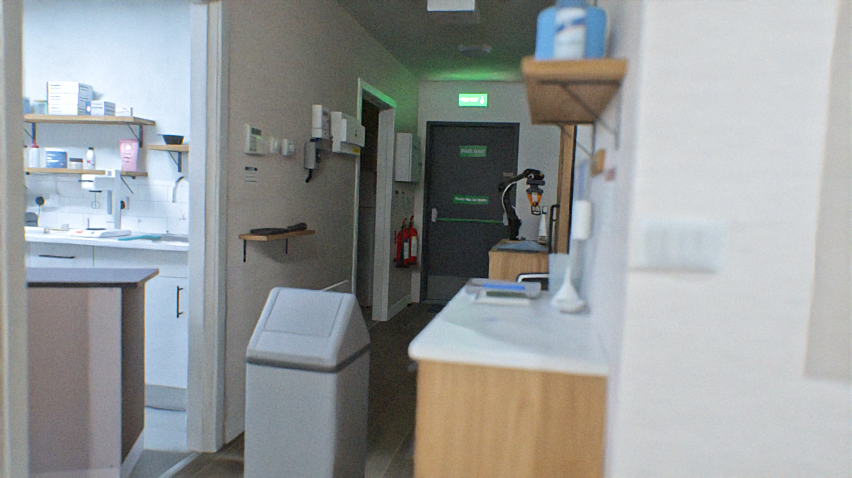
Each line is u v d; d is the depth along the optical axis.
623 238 1.103
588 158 1.564
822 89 0.963
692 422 1.036
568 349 1.294
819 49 0.960
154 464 2.562
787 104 0.974
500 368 1.246
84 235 3.218
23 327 1.655
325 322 2.108
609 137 1.456
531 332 1.445
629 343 1.047
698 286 1.019
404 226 5.798
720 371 1.022
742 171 0.994
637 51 1.057
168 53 3.574
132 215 3.688
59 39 3.708
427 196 6.626
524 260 3.337
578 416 1.222
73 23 3.682
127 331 2.372
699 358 1.027
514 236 4.147
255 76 2.907
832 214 0.973
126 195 3.686
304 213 3.595
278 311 2.171
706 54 0.992
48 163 3.578
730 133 0.993
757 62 0.978
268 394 2.083
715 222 0.999
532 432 1.243
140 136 3.642
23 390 1.667
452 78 6.307
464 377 1.262
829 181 0.970
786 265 0.991
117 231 3.349
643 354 1.044
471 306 1.756
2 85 1.555
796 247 0.986
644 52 1.010
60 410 2.246
